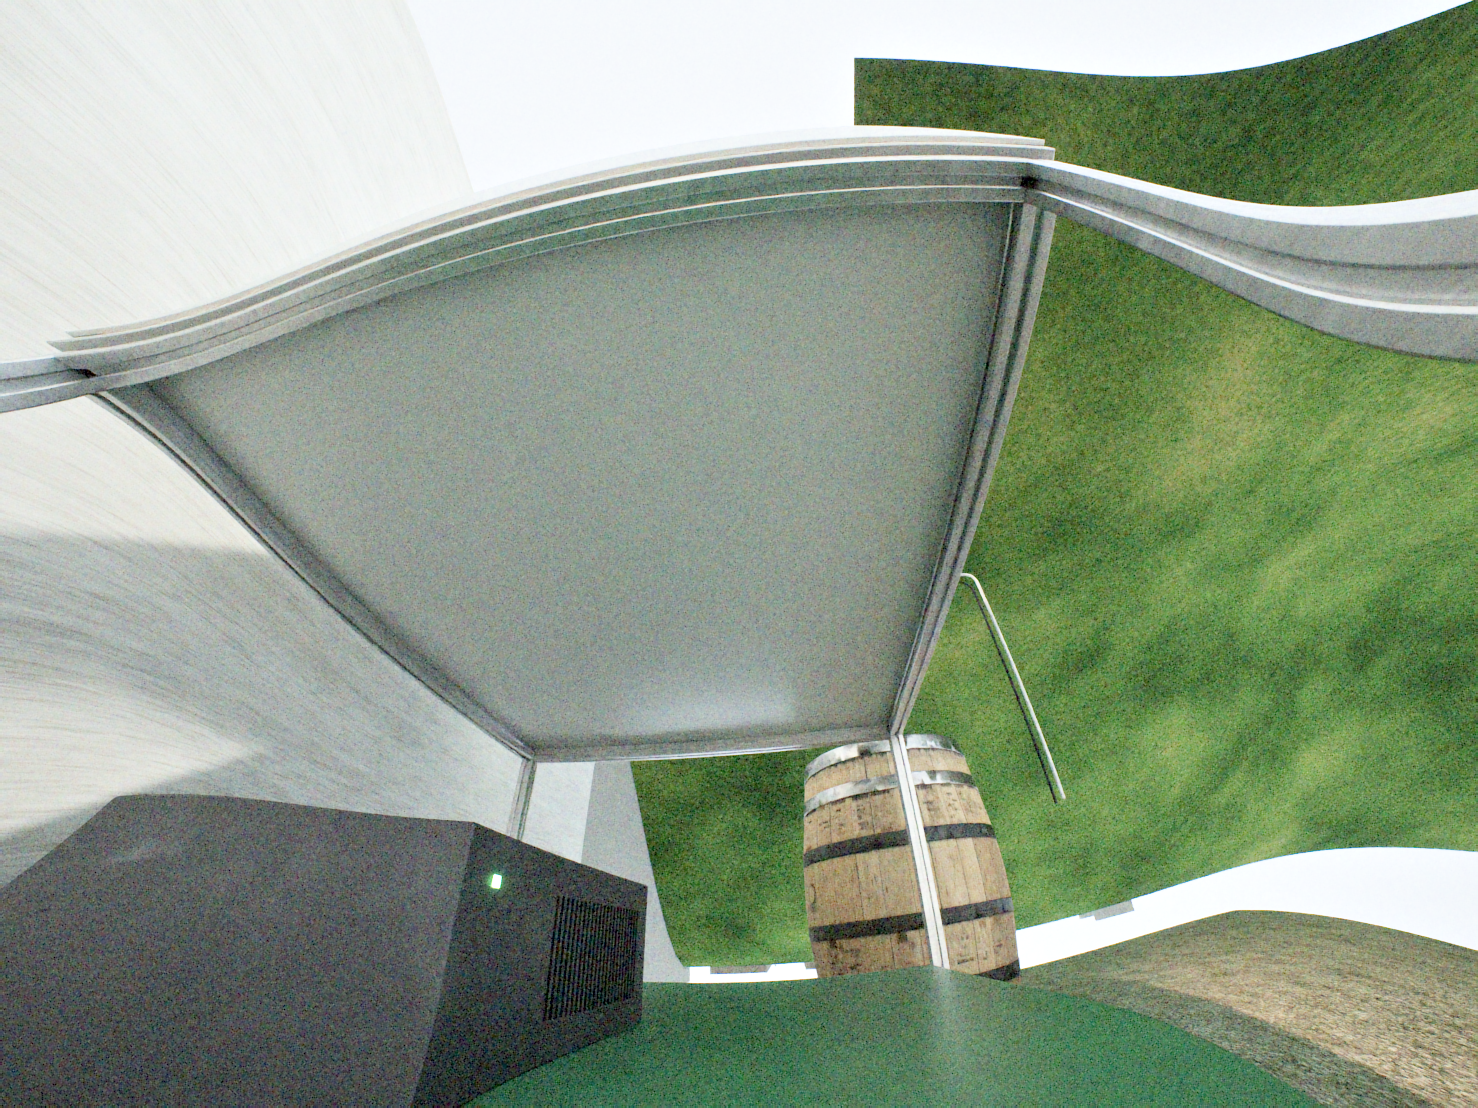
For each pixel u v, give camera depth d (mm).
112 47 643
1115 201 241
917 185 340
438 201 1471
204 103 723
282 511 600
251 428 492
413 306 417
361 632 785
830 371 503
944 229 393
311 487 573
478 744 1631
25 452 521
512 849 308
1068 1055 215
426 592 757
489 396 501
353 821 276
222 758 709
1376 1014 770
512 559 704
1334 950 1084
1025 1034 267
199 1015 201
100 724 557
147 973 216
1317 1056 630
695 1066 287
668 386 508
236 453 516
